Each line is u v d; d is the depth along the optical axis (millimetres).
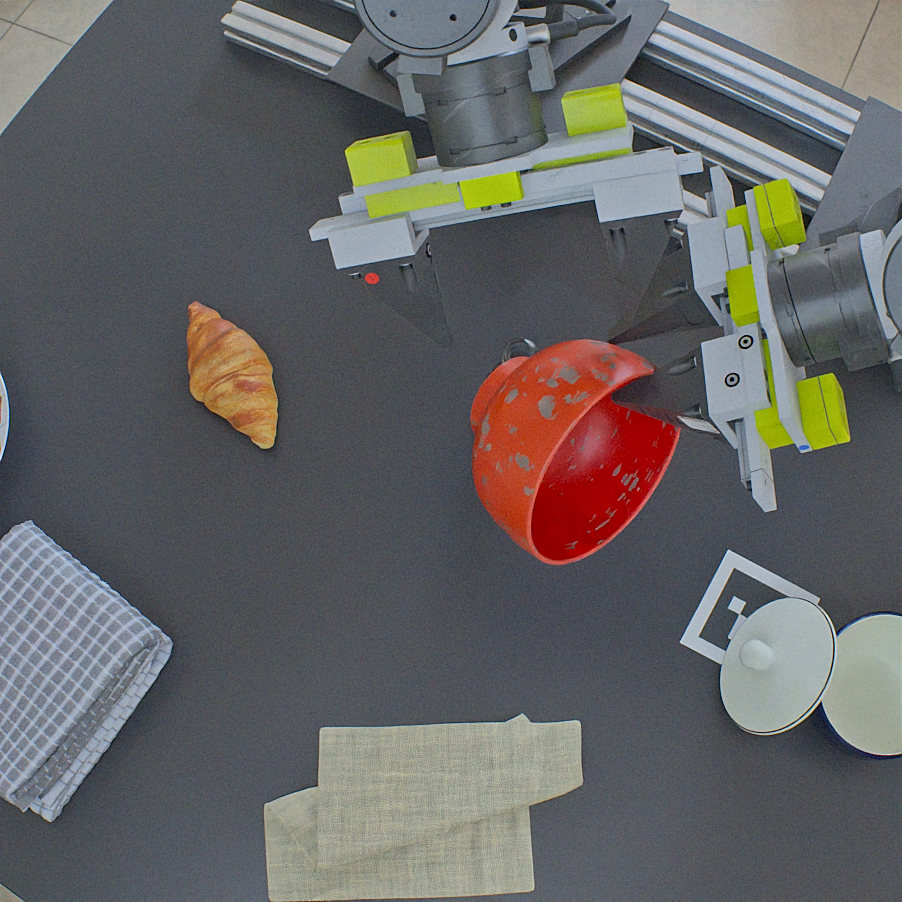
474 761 834
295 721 853
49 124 1045
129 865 813
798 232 605
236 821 826
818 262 574
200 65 1064
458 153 574
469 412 937
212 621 880
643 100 1009
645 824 823
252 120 1039
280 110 1042
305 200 1008
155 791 834
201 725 852
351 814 820
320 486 917
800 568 889
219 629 878
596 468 709
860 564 889
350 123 1035
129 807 829
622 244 595
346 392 944
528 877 810
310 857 814
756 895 801
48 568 827
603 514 695
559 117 992
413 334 961
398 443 929
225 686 862
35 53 2113
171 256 991
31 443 932
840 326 568
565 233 993
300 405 941
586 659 867
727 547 896
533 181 577
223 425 936
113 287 981
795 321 575
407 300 627
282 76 1056
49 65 2100
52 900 802
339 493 915
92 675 790
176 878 810
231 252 991
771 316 571
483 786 827
